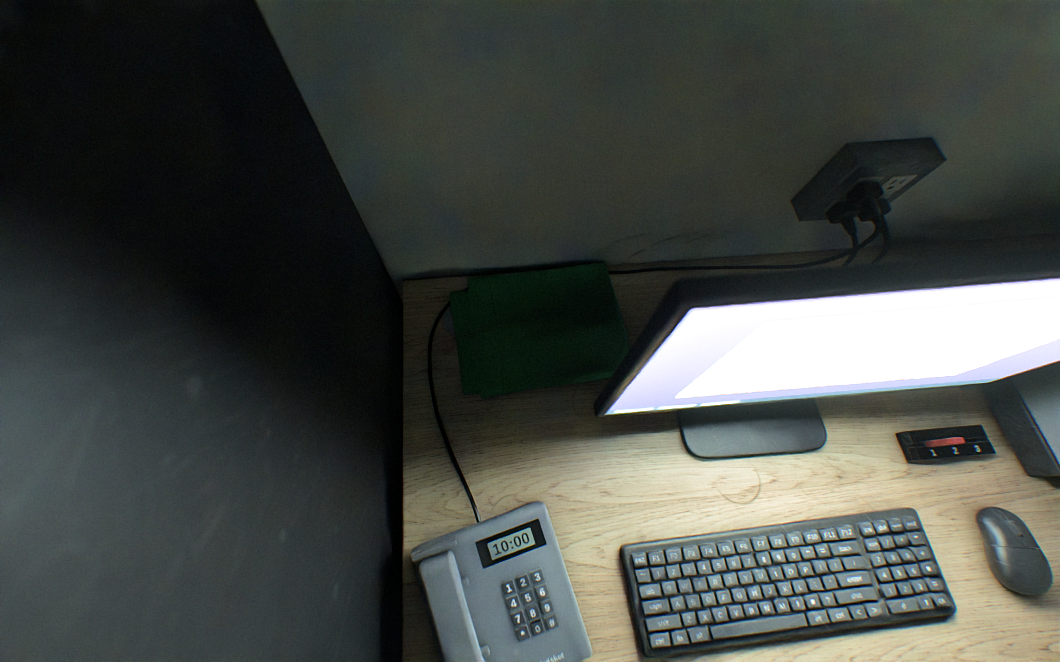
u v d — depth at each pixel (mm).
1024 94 493
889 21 398
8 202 146
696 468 644
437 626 492
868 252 791
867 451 653
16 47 153
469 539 542
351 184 539
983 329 370
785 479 637
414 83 417
